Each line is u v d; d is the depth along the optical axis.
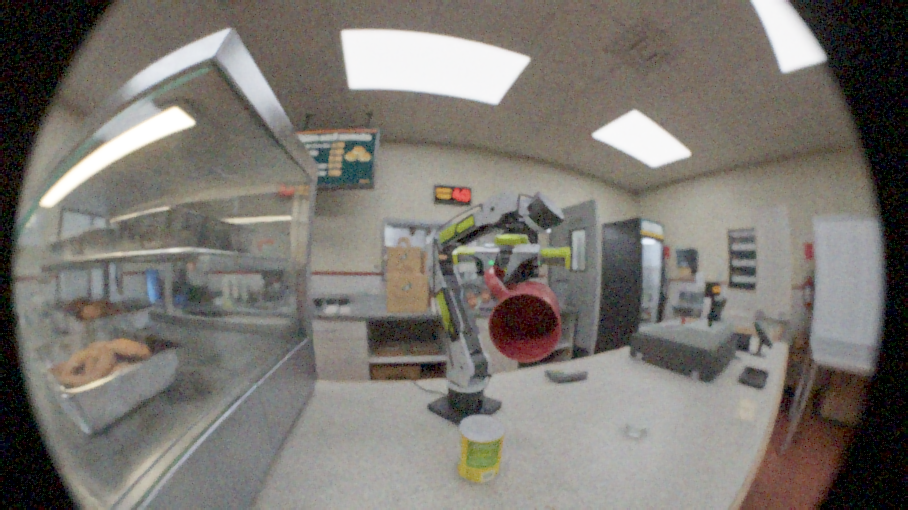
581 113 1.675
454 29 0.959
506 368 2.135
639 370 0.705
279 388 0.376
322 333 1.764
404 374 2.015
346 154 1.821
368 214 2.399
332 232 2.322
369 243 2.415
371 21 0.848
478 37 1.018
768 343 0.430
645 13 0.481
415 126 2.160
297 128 1.915
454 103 1.774
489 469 0.324
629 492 0.228
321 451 0.365
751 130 0.779
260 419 0.281
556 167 2.892
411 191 2.489
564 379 0.700
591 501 0.238
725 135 1.086
